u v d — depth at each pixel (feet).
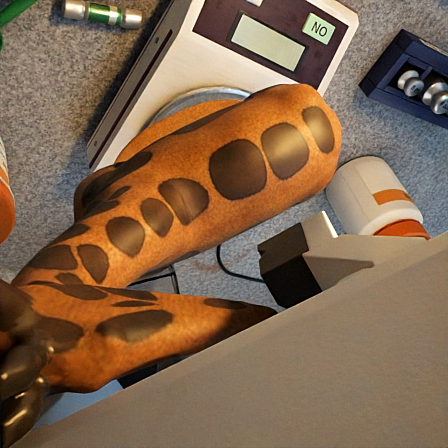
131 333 0.275
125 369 0.273
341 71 1.656
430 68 1.652
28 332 0.256
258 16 1.328
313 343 0.184
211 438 0.170
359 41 1.595
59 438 0.218
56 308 0.280
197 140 0.537
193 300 0.321
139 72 1.388
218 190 0.521
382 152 1.965
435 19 1.612
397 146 1.964
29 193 1.670
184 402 0.194
